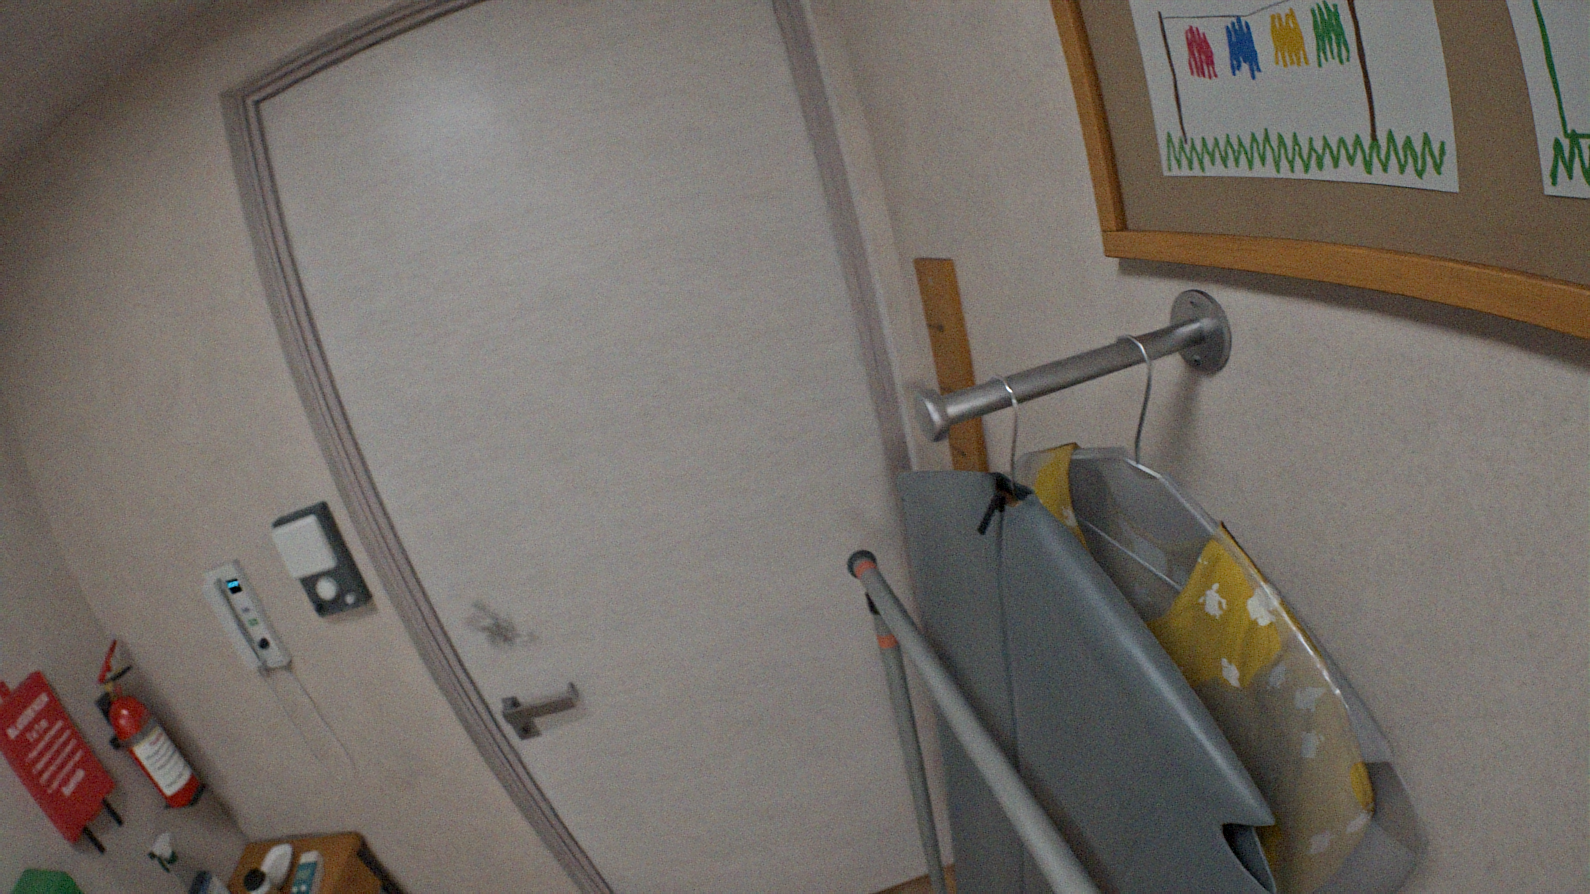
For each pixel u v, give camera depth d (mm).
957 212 793
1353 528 331
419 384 1040
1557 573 171
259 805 1129
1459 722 241
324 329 975
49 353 757
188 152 752
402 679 1107
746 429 1178
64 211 694
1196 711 278
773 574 1273
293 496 968
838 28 926
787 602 1298
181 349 846
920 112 786
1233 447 441
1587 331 129
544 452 1120
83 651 850
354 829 1192
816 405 1190
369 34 824
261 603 1002
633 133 993
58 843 568
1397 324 263
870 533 1287
